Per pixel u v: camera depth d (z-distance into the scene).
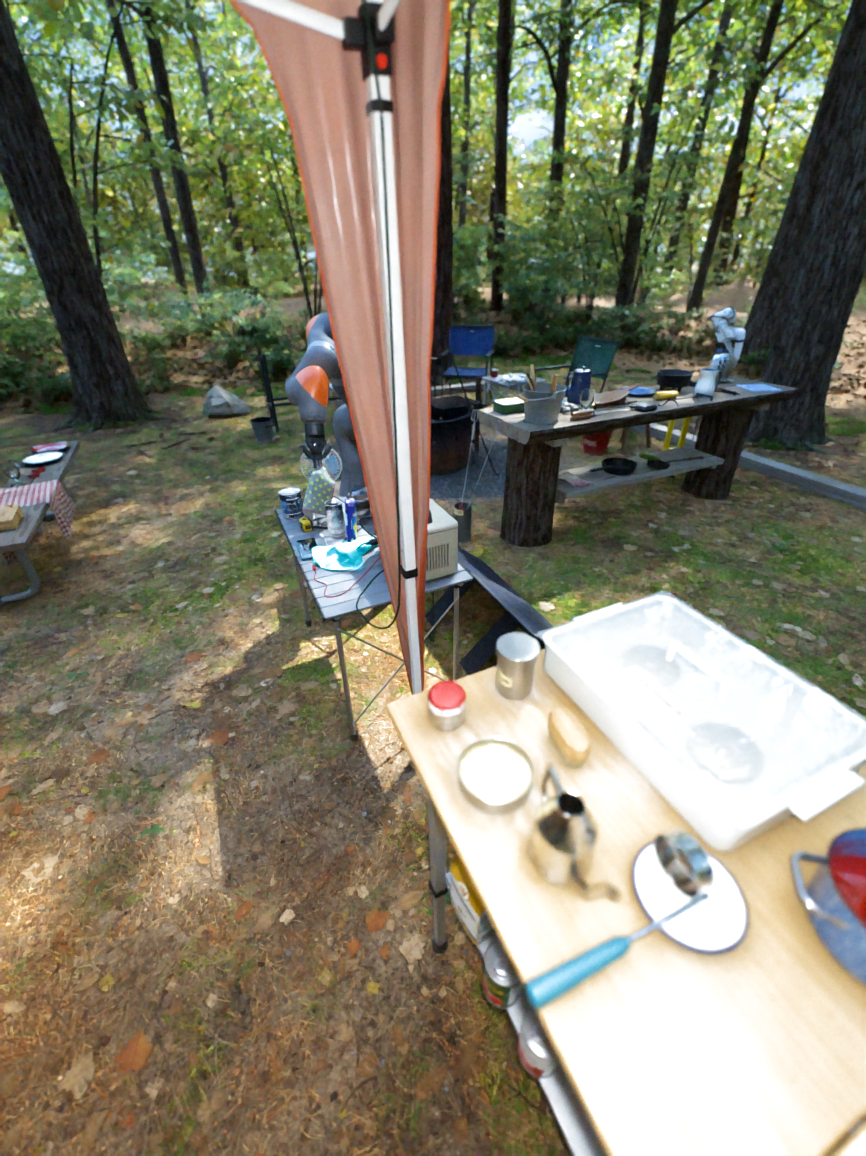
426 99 0.708
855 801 0.688
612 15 12.932
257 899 1.386
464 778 0.706
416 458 1.130
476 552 3.040
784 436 4.610
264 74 21.142
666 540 3.134
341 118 0.793
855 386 6.716
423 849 1.496
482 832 0.660
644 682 0.779
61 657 2.275
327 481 1.882
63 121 29.210
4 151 4.408
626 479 3.145
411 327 0.968
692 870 0.598
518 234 10.646
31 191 4.572
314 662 2.219
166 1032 1.146
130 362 8.568
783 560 2.896
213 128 9.147
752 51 22.244
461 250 12.408
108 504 3.767
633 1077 0.459
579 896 0.591
